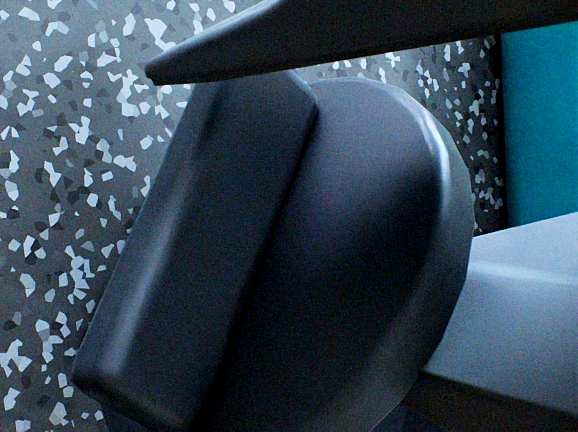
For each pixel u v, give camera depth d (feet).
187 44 0.385
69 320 0.524
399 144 0.429
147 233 0.410
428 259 0.385
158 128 0.572
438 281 0.385
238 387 0.414
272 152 0.450
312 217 0.439
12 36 0.522
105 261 0.541
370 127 0.448
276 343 0.412
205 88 0.441
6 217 0.509
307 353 0.398
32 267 0.514
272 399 0.398
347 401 0.376
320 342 0.397
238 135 0.435
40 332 0.513
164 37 0.582
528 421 0.352
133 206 0.556
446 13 0.287
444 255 0.387
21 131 0.519
